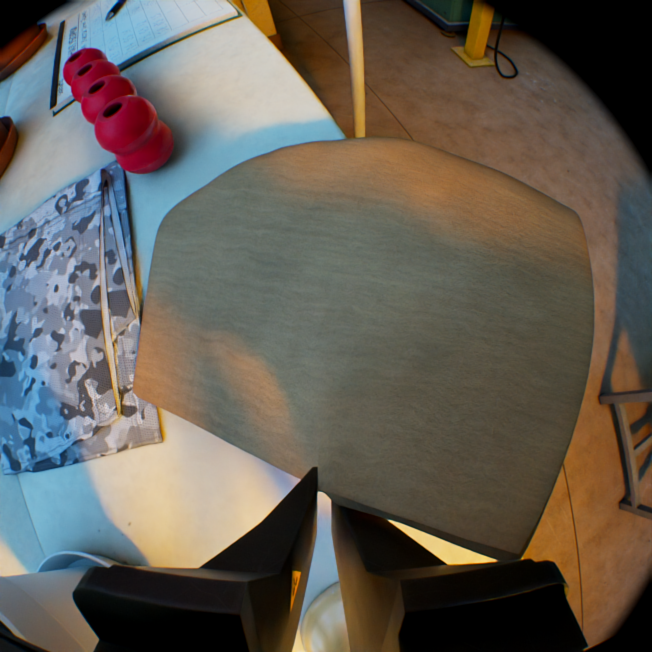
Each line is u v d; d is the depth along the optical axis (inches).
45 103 11.05
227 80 9.10
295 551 3.13
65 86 10.42
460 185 5.77
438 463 3.24
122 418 8.53
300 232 6.48
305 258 6.38
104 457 8.66
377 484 3.43
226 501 7.98
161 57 9.87
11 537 9.24
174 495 8.22
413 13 40.27
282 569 2.67
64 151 10.17
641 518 28.45
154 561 8.19
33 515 9.05
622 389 31.10
